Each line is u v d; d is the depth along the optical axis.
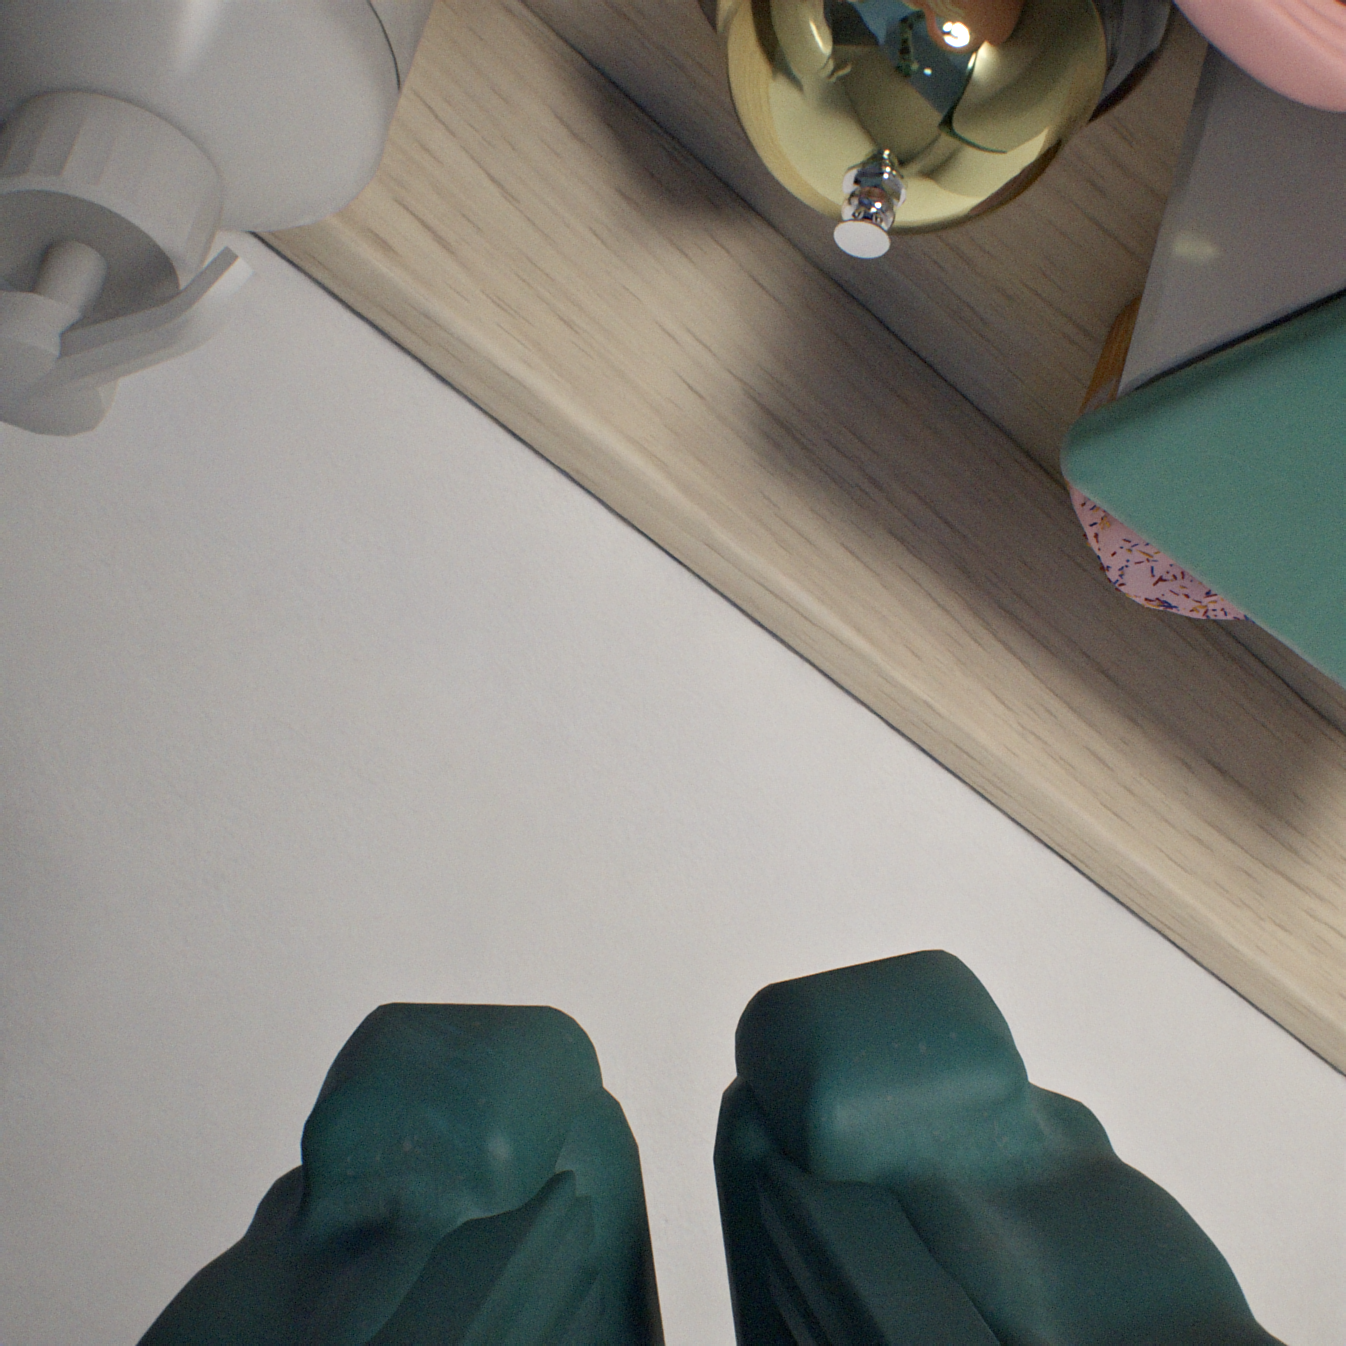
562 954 0.517
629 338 0.536
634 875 0.535
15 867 0.440
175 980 0.456
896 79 0.457
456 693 0.512
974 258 0.571
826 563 0.564
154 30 0.390
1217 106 0.452
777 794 0.568
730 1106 0.176
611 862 0.531
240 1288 0.166
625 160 0.546
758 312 0.565
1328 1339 0.666
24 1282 0.426
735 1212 0.176
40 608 0.452
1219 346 0.419
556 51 0.538
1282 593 0.444
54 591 0.455
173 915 0.459
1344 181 0.415
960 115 0.460
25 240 0.394
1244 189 0.434
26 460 0.456
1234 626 0.662
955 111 0.460
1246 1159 0.657
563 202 0.531
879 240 0.465
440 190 0.509
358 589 0.500
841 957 0.571
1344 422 0.406
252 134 0.401
